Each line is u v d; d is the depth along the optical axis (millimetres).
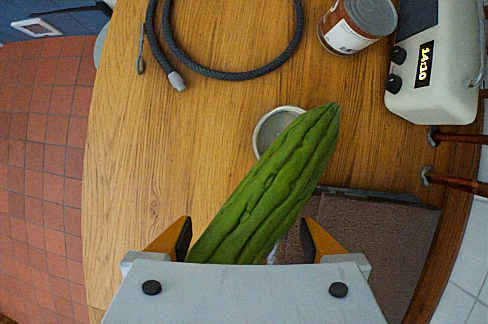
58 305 1335
